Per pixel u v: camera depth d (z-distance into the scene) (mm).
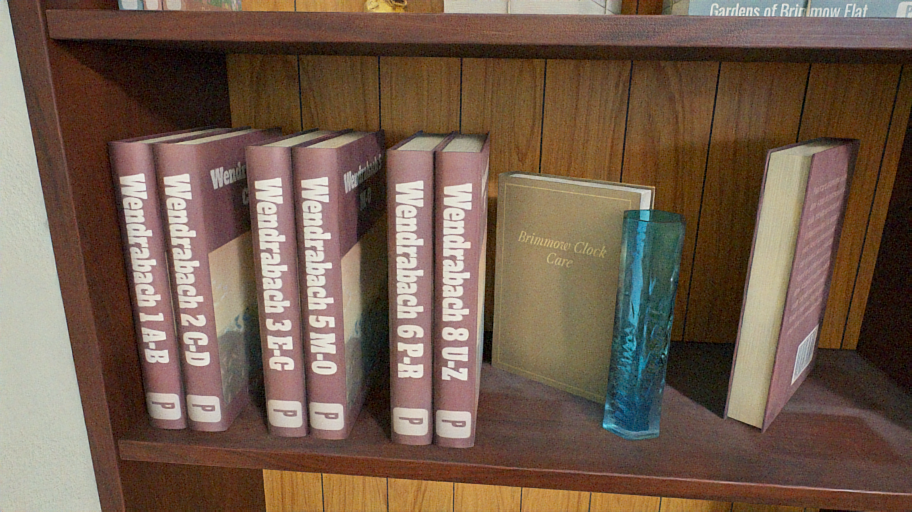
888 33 375
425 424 511
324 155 451
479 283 496
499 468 490
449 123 684
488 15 392
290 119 698
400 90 678
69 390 491
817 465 498
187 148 459
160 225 482
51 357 470
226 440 517
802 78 639
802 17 377
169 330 507
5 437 429
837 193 564
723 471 488
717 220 689
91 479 523
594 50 448
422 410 507
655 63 647
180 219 475
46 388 466
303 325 495
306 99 690
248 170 461
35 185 447
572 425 549
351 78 679
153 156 468
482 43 398
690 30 384
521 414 565
